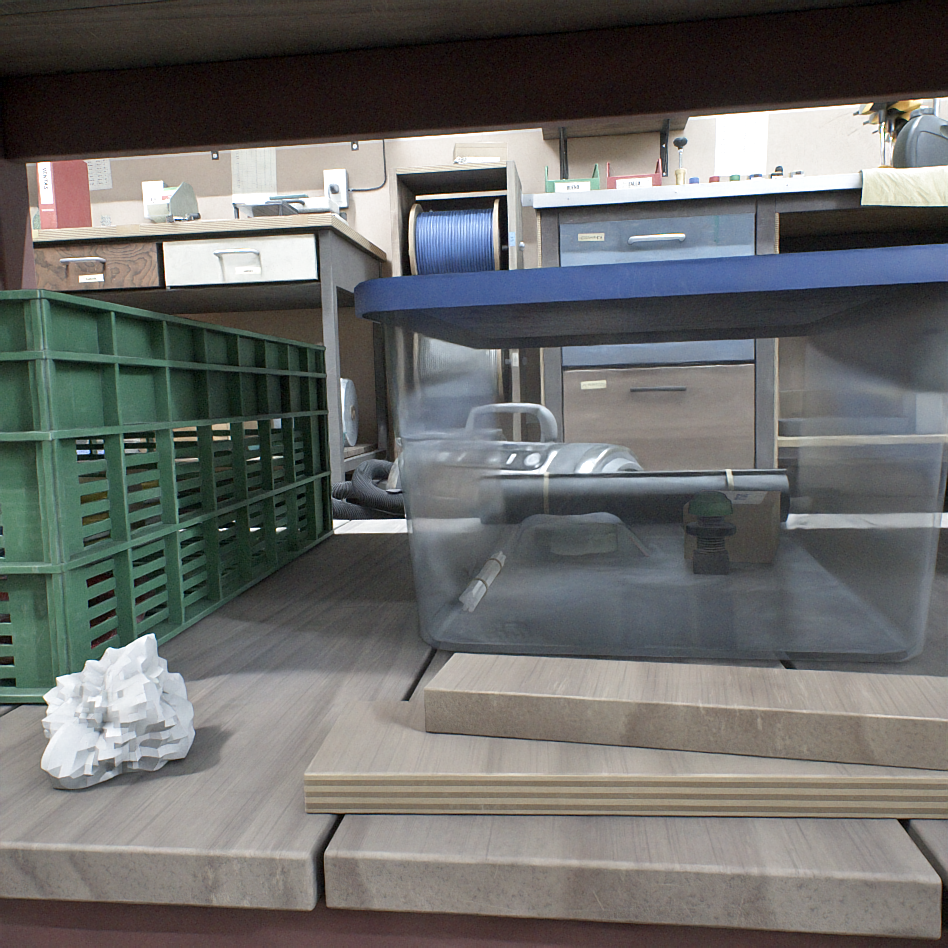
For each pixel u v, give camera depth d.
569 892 0.262
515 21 0.870
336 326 2.149
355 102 0.930
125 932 0.297
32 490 0.412
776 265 0.397
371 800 0.294
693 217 1.924
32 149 0.982
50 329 0.404
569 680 0.328
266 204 2.262
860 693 0.305
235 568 0.719
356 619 0.554
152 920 0.295
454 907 0.268
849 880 0.251
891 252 0.388
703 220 1.922
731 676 0.327
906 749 0.284
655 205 1.933
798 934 0.267
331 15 0.844
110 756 0.320
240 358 0.667
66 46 0.900
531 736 0.316
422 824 0.287
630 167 2.556
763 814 0.284
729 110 0.891
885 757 0.286
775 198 1.900
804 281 0.395
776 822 0.282
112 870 0.279
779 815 0.284
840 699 0.300
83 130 0.972
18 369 0.407
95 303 0.438
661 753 0.302
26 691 0.418
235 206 2.273
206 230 2.115
